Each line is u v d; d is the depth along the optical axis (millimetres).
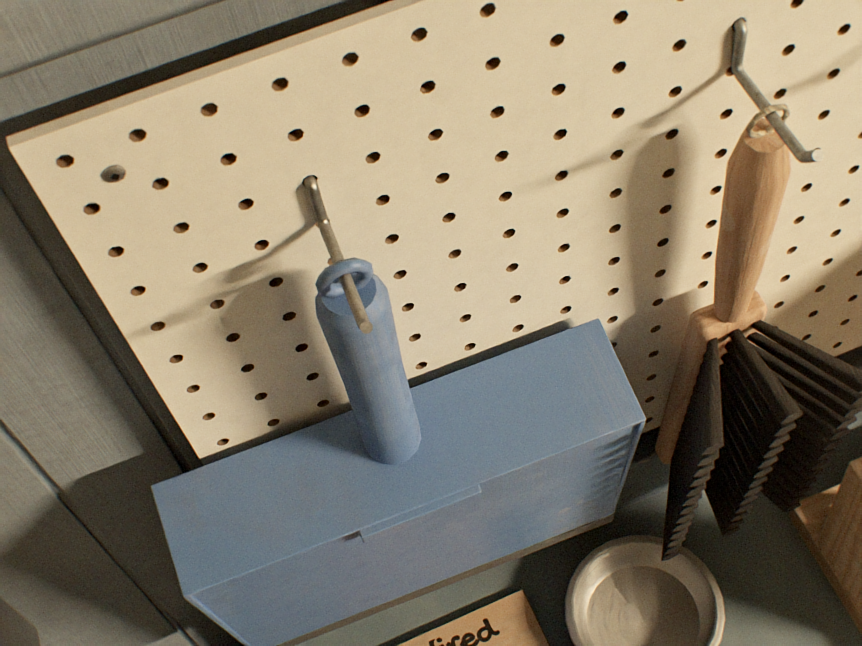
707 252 597
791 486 700
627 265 574
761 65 490
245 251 467
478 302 553
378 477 558
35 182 401
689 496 622
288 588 602
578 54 446
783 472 691
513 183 493
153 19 375
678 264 590
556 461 577
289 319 512
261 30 415
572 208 521
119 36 387
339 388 568
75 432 562
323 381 559
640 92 476
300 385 555
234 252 465
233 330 504
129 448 589
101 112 389
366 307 456
